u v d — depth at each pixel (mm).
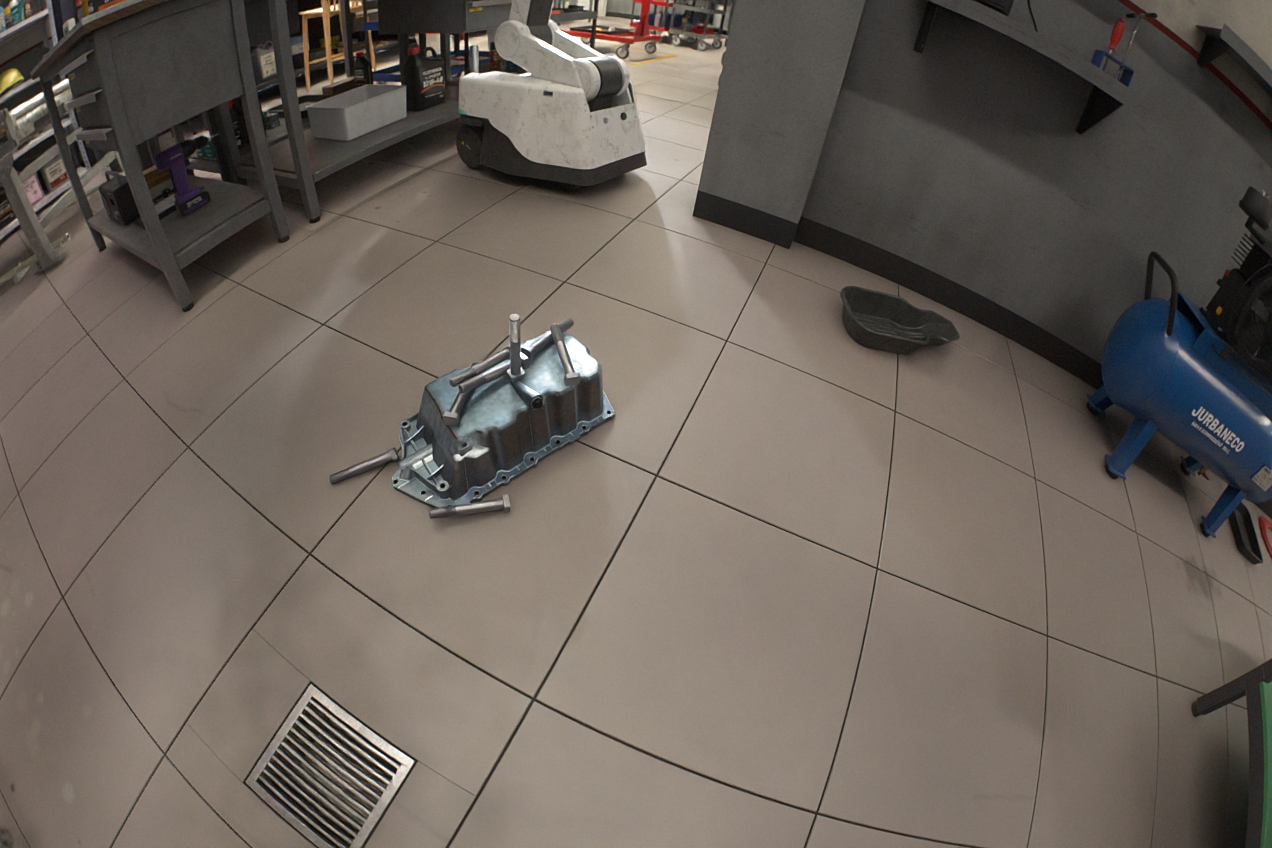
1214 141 640
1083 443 1162
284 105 1101
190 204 1136
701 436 1002
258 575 687
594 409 965
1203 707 561
